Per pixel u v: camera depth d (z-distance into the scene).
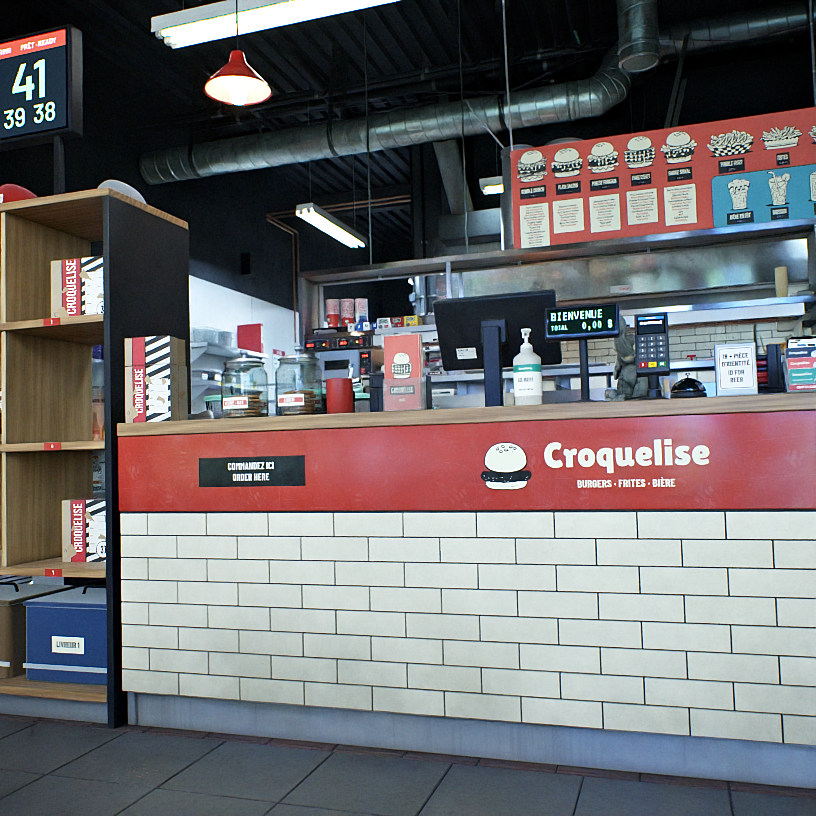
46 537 2.759
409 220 11.013
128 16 5.763
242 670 2.301
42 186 5.601
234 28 3.758
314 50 6.280
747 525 1.899
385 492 2.183
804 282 6.599
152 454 2.420
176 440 2.396
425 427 2.155
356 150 6.116
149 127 6.805
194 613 2.357
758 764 1.909
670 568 1.949
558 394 4.670
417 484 2.155
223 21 3.696
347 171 9.132
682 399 1.947
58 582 4.675
